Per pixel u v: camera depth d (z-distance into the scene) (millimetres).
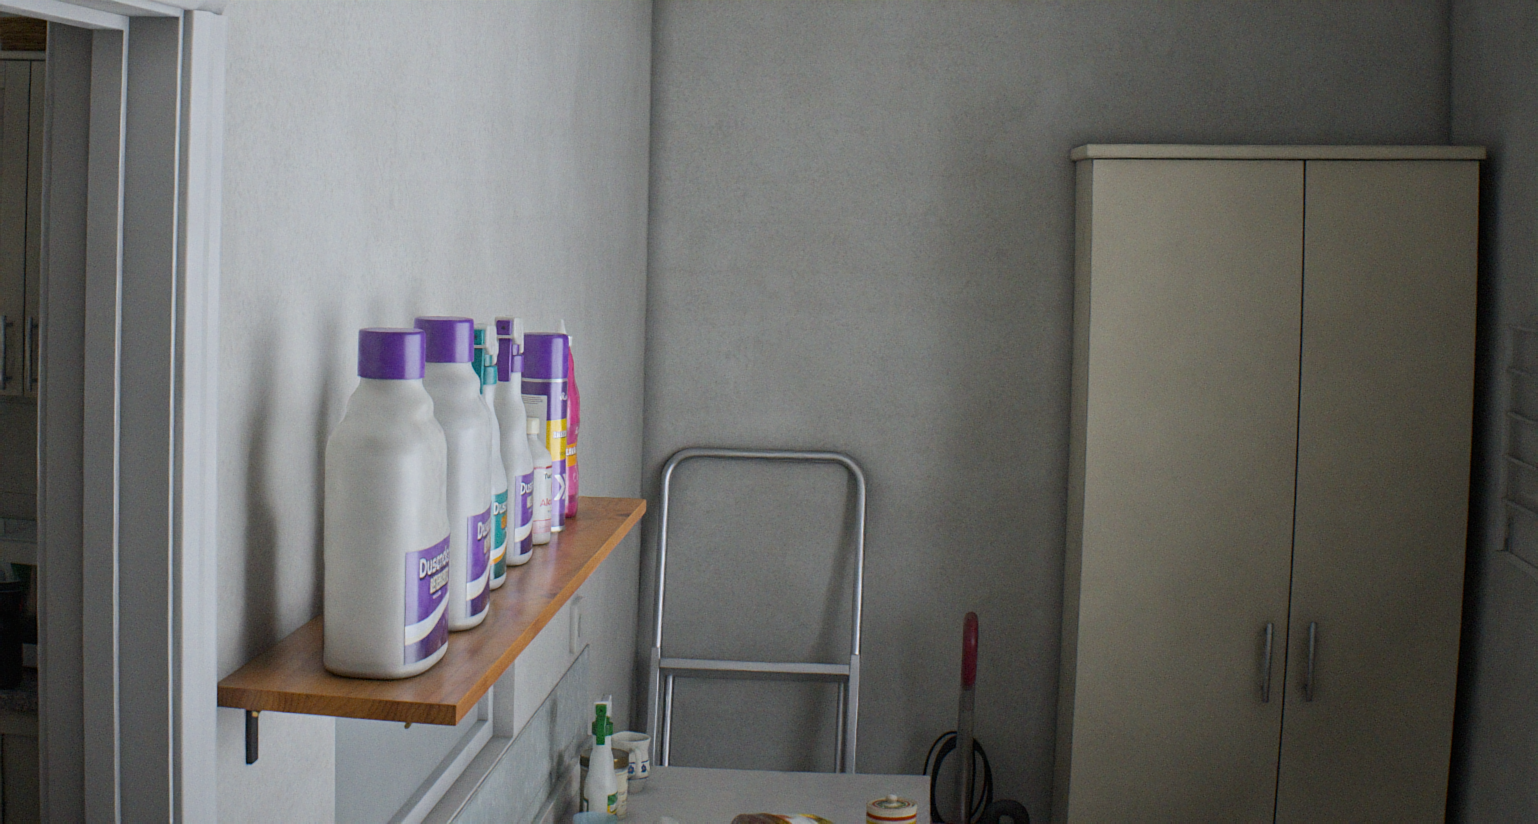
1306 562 3860
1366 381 3871
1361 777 3804
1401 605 3822
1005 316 4418
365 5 2227
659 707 4348
